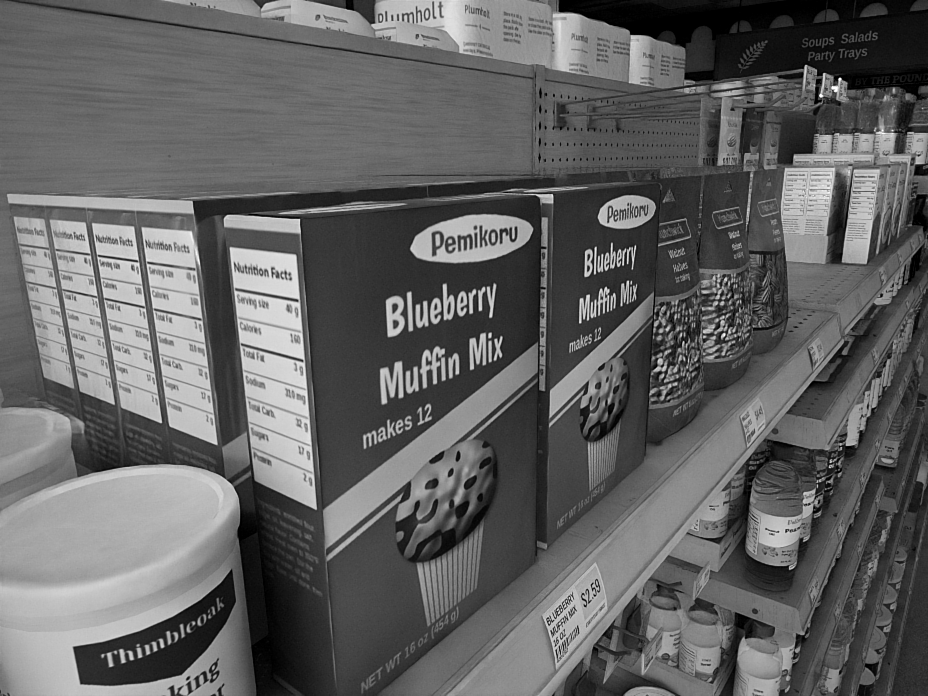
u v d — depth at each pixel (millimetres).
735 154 1022
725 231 599
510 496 324
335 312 221
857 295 1014
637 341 427
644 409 455
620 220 381
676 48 1983
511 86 1039
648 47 1820
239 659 217
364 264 228
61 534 201
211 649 202
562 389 354
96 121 574
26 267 354
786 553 1042
